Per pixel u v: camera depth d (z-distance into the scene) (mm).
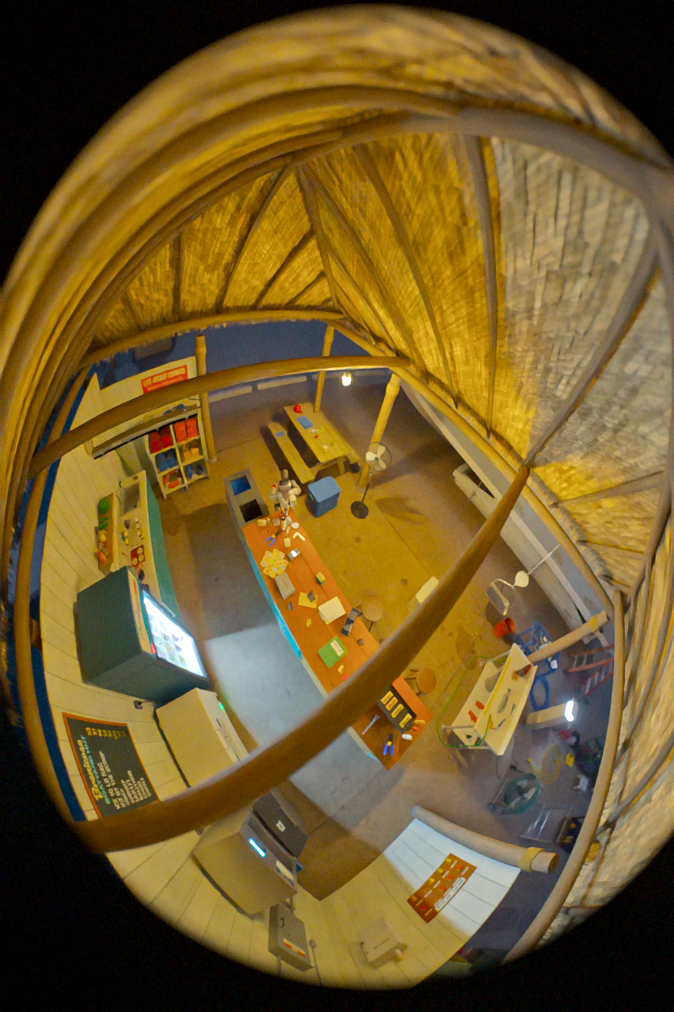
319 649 2335
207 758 1208
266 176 859
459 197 661
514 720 2238
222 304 2630
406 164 632
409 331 2876
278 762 523
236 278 2241
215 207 938
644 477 836
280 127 311
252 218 1289
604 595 1950
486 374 2152
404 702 1942
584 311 651
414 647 964
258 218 1246
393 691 1990
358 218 1327
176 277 1546
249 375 1940
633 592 1470
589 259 419
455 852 928
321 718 679
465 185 575
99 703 522
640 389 569
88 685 494
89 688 490
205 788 353
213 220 1072
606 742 744
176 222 592
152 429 1496
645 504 918
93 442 1542
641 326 387
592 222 279
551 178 267
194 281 1827
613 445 1027
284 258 2195
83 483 1218
